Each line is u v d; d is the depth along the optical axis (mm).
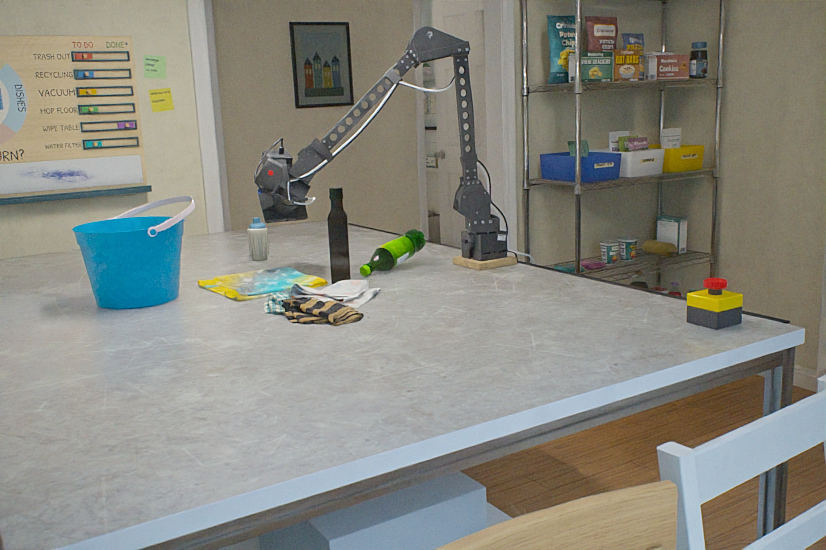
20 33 2541
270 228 2833
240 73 4319
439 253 2240
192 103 2855
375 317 1600
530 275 1917
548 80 3510
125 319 1666
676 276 4186
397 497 1791
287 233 2706
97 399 1205
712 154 3893
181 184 2879
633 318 1517
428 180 6839
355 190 4790
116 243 1698
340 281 1837
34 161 2604
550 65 3670
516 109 3608
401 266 2085
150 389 1239
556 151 3768
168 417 1122
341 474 955
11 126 2553
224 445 1021
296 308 1615
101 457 1000
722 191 3875
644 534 904
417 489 1824
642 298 1661
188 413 1134
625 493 895
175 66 2804
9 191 2578
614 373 1224
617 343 1369
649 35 3964
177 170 2864
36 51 2558
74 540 808
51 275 2159
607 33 3616
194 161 2890
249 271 2102
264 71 4386
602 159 3454
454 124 5954
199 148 2892
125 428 1089
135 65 2735
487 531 828
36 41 2554
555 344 1378
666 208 4178
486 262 2001
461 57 1944
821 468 2877
